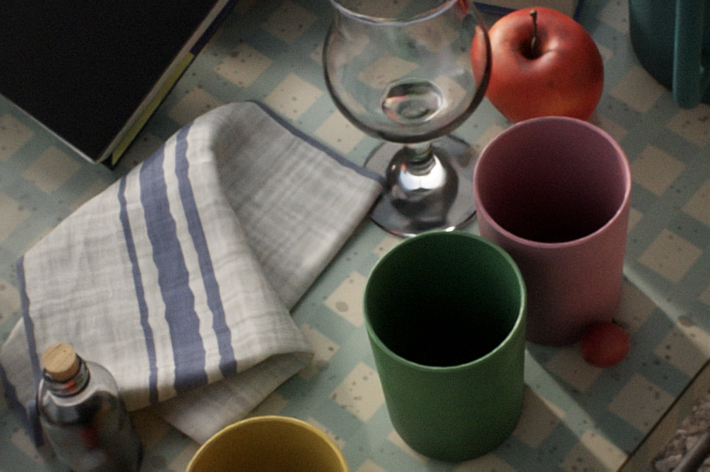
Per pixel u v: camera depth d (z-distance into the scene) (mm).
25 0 1018
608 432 896
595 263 866
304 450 825
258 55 1046
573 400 907
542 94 953
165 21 1001
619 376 912
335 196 983
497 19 1044
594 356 893
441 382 823
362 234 973
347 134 1010
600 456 889
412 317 899
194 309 939
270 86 1033
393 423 899
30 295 956
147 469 909
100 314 944
